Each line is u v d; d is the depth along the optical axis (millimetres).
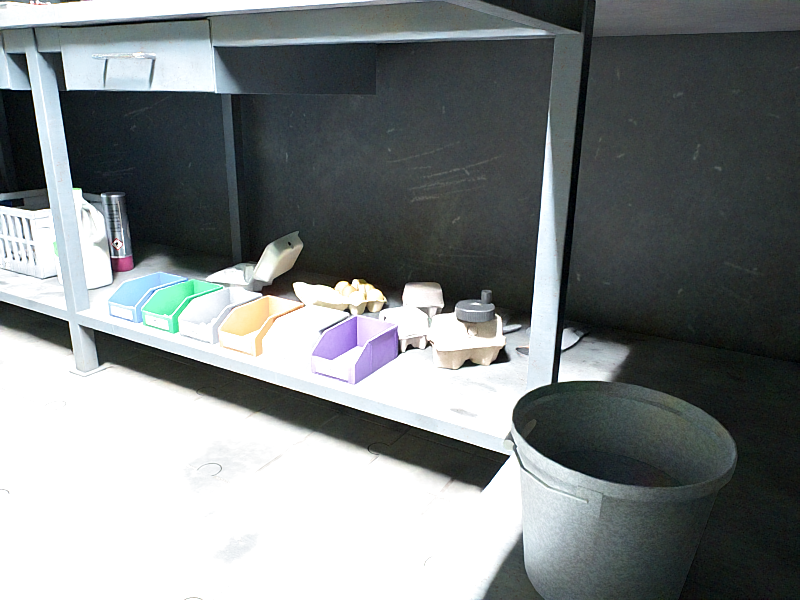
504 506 849
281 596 916
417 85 1640
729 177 1332
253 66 1214
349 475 1207
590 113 1440
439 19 898
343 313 1367
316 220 1926
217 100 2003
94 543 1016
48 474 1198
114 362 1693
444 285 1756
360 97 1736
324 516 1089
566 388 775
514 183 1575
